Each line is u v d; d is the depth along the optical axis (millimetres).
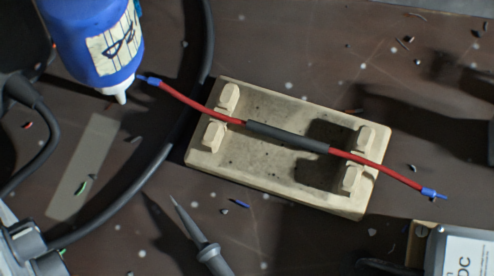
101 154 624
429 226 587
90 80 554
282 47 646
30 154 626
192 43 650
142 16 658
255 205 609
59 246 598
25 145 628
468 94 630
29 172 611
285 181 603
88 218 609
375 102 630
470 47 642
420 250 582
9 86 602
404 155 617
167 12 658
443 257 550
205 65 636
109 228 606
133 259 599
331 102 631
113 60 538
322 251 597
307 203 602
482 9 1644
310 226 603
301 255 596
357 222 602
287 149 610
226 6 659
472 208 603
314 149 597
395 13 653
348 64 640
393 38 646
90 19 494
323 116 617
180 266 596
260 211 607
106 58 532
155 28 654
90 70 542
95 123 631
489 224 599
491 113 625
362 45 645
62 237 598
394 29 648
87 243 603
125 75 559
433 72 636
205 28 646
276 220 605
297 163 606
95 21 496
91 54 525
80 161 622
